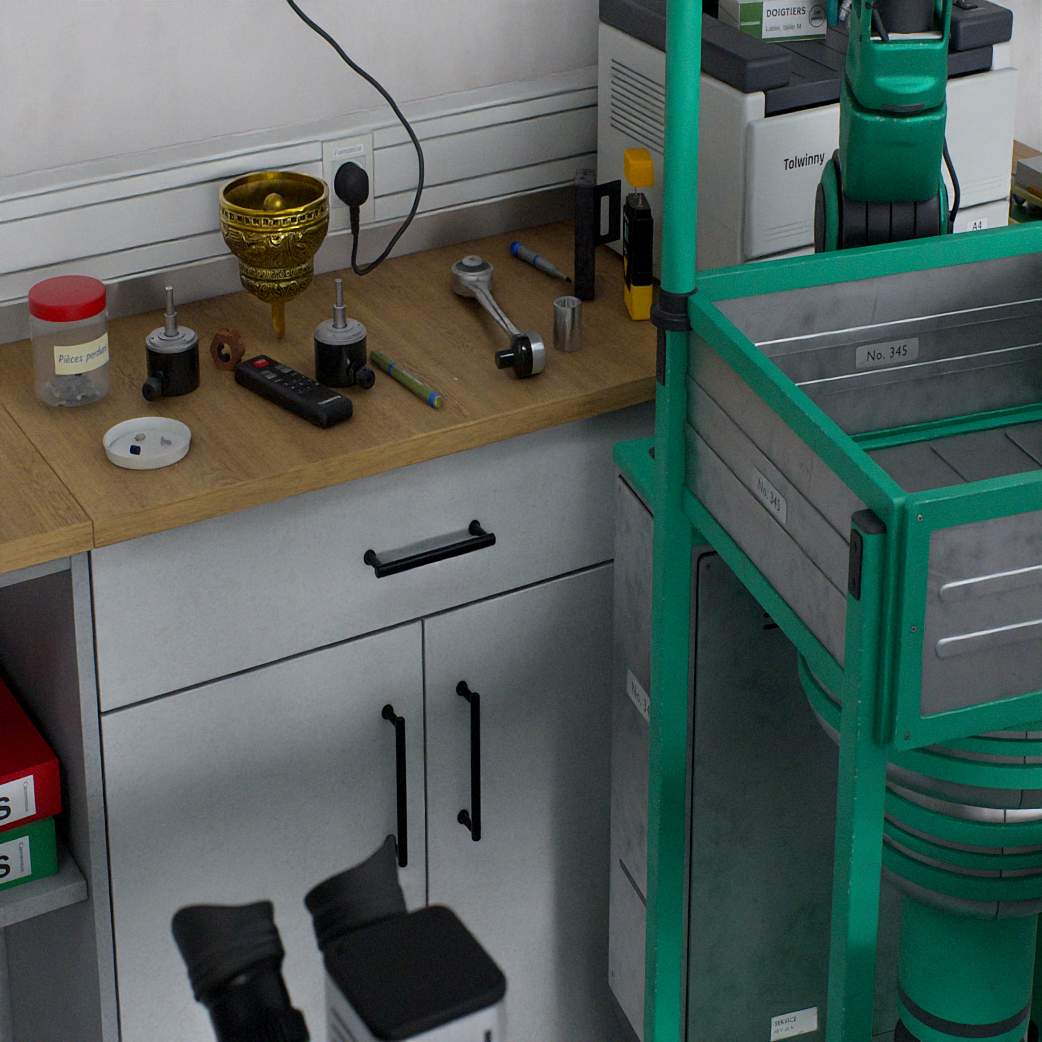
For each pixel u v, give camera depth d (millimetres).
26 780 2389
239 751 2452
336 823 2541
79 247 2606
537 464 2542
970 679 1851
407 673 2533
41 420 2466
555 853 2709
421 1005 932
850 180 2304
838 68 2636
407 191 2801
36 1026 2722
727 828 2417
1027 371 2333
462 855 2641
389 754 2551
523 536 2559
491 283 2738
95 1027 2484
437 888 2636
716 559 2314
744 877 2444
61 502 2303
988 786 1991
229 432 2439
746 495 2053
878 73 2243
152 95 2653
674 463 2187
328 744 2506
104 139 2639
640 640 2446
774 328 2220
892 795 2106
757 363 2004
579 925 2758
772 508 2008
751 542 2060
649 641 2420
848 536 1872
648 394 2566
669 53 2071
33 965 2689
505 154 2850
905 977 2229
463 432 2458
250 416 2473
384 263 2848
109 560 2314
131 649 2354
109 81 2622
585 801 2710
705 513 2148
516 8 2859
